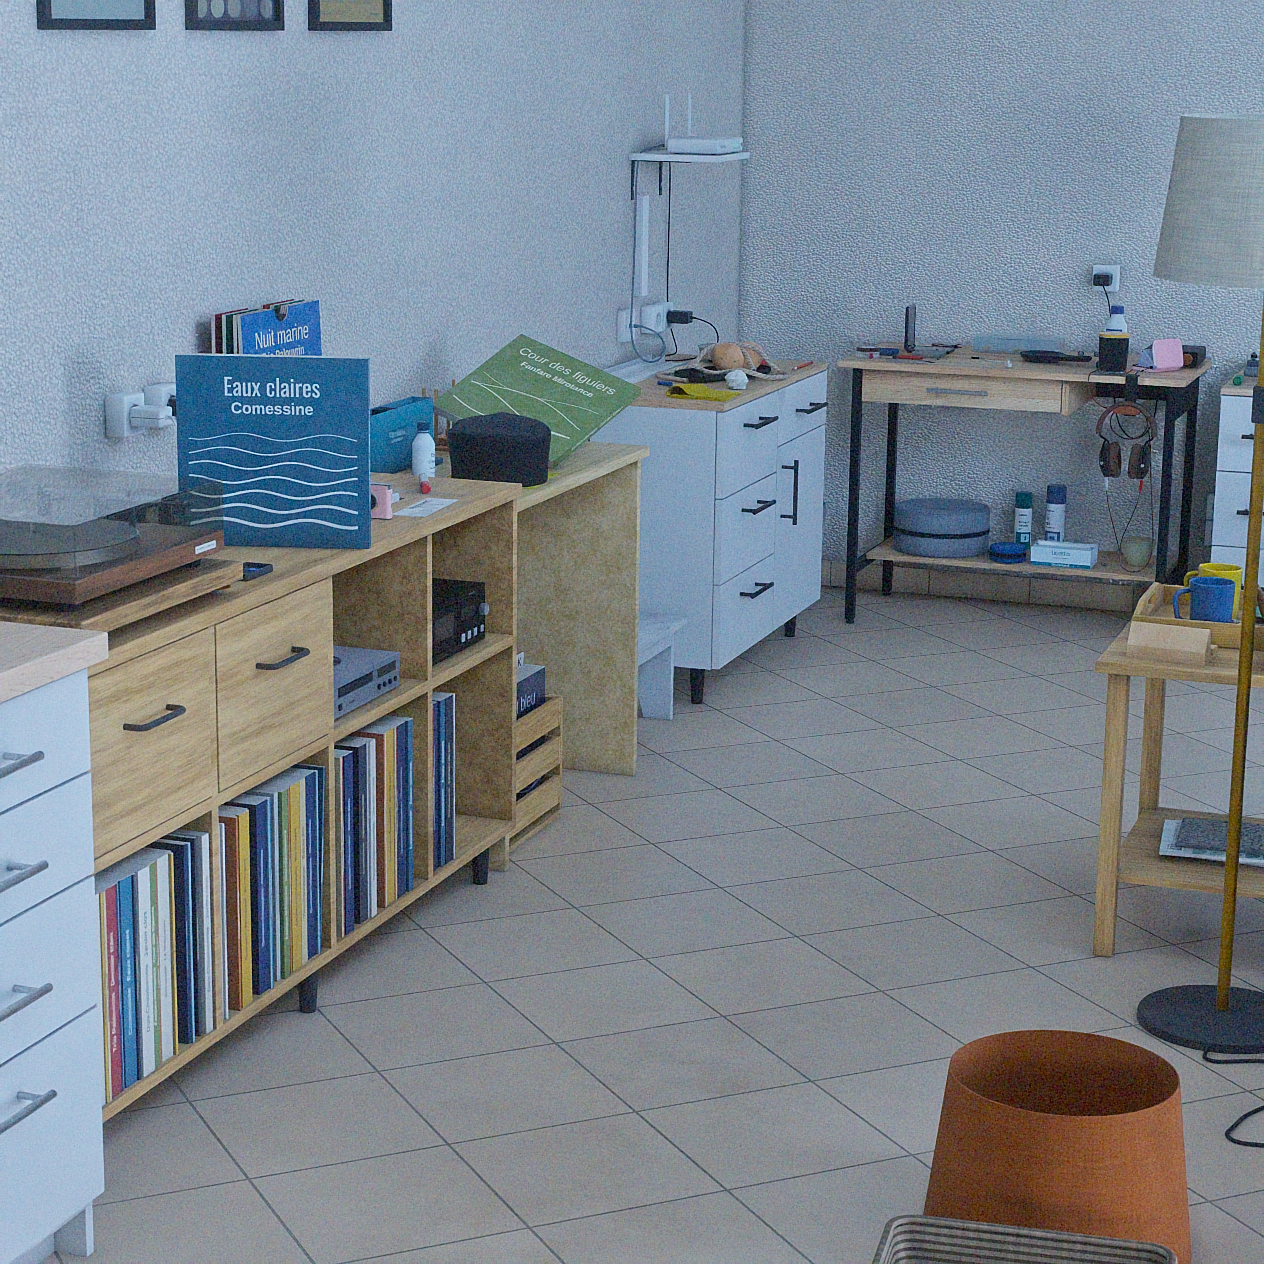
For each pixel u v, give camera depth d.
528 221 6.304
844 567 7.949
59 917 3.417
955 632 7.390
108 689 3.693
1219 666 4.666
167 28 4.663
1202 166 4.103
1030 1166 3.503
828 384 7.859
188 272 4.808
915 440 7.804
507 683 5.122
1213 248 4.090
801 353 7.867
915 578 7.881
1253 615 4.342
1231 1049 4.374
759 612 6.778
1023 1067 3.800
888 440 7.755
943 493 7.809
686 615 6.490
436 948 4.818
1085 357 7.202
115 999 3.807
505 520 5.053
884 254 7.721
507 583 5.078
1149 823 5.103
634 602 5.845
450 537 5.099
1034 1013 4.542
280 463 4.371
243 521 4.396
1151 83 7.366
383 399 5.634
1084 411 7.618
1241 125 4.050
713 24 7.454
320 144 5.254
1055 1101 3.820
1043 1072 3.806
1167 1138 3.546
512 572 5.070
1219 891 4.737
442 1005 4.540
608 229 6.815
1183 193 4.142
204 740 3.968
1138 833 5.038
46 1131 3.435
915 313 7.553
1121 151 7.432
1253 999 4.562
